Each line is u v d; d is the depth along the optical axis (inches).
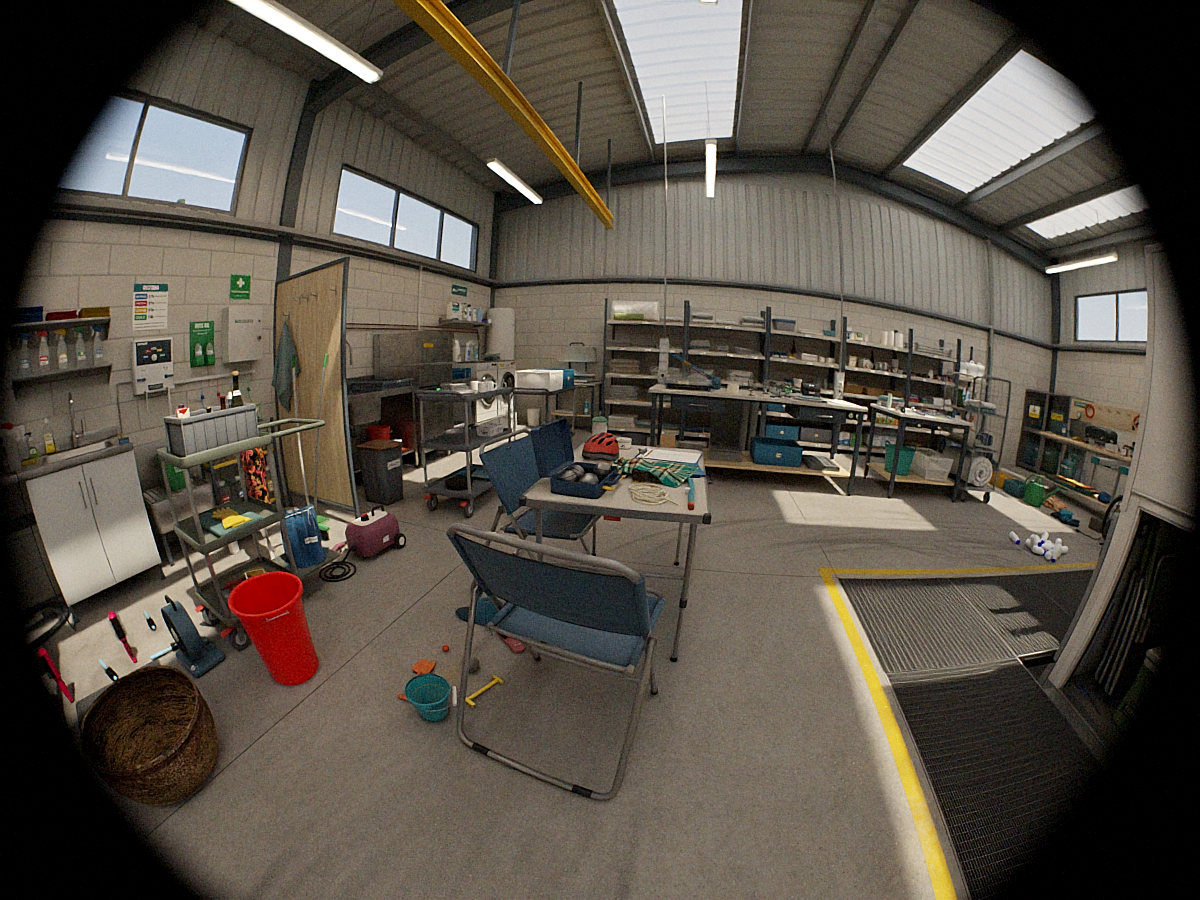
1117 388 104.16
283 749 32.05
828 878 20.30
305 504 115.83
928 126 113.53
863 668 52.59
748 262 227.38
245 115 66.74
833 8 69.24
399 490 127.35
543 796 35.05
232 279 85.78
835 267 212.05
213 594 50.15
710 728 45.80
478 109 144.29
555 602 38.08
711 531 113.08
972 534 97.11
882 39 76.71
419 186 170.04
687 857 26.56
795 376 233.75
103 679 24.78
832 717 43.83
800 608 73.20
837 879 19.83
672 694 53.18
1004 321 179.72
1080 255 118.58
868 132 147.26
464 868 24.04
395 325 174.86
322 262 123.38
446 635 64.44
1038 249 151.39
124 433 56.67
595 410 270.26
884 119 128.60
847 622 66.16
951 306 192.51
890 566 85.49
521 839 28.80
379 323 164.44
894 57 83.51
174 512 44.39
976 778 24.55
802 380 233.01
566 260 254.11
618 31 98.87
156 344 61.51
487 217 242.90
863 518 118.44
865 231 199.65
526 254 260.20
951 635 54.59
